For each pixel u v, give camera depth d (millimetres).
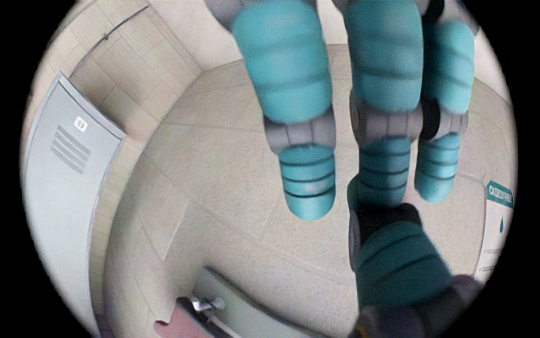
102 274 387
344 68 367
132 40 445
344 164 242
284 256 208
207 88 702
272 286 187
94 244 407
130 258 345
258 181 296
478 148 95
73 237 148
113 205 580
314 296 157
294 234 219
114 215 583
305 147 53
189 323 126
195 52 801
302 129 51
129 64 504
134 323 170
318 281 168
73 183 185
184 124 594
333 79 362
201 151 426
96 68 326
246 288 197
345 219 199
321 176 56
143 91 647
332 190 60
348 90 320
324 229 205
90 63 275
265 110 50
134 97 609
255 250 229
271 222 244
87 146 231
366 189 56
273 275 196
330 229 201
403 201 168
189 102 718
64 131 138
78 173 205
